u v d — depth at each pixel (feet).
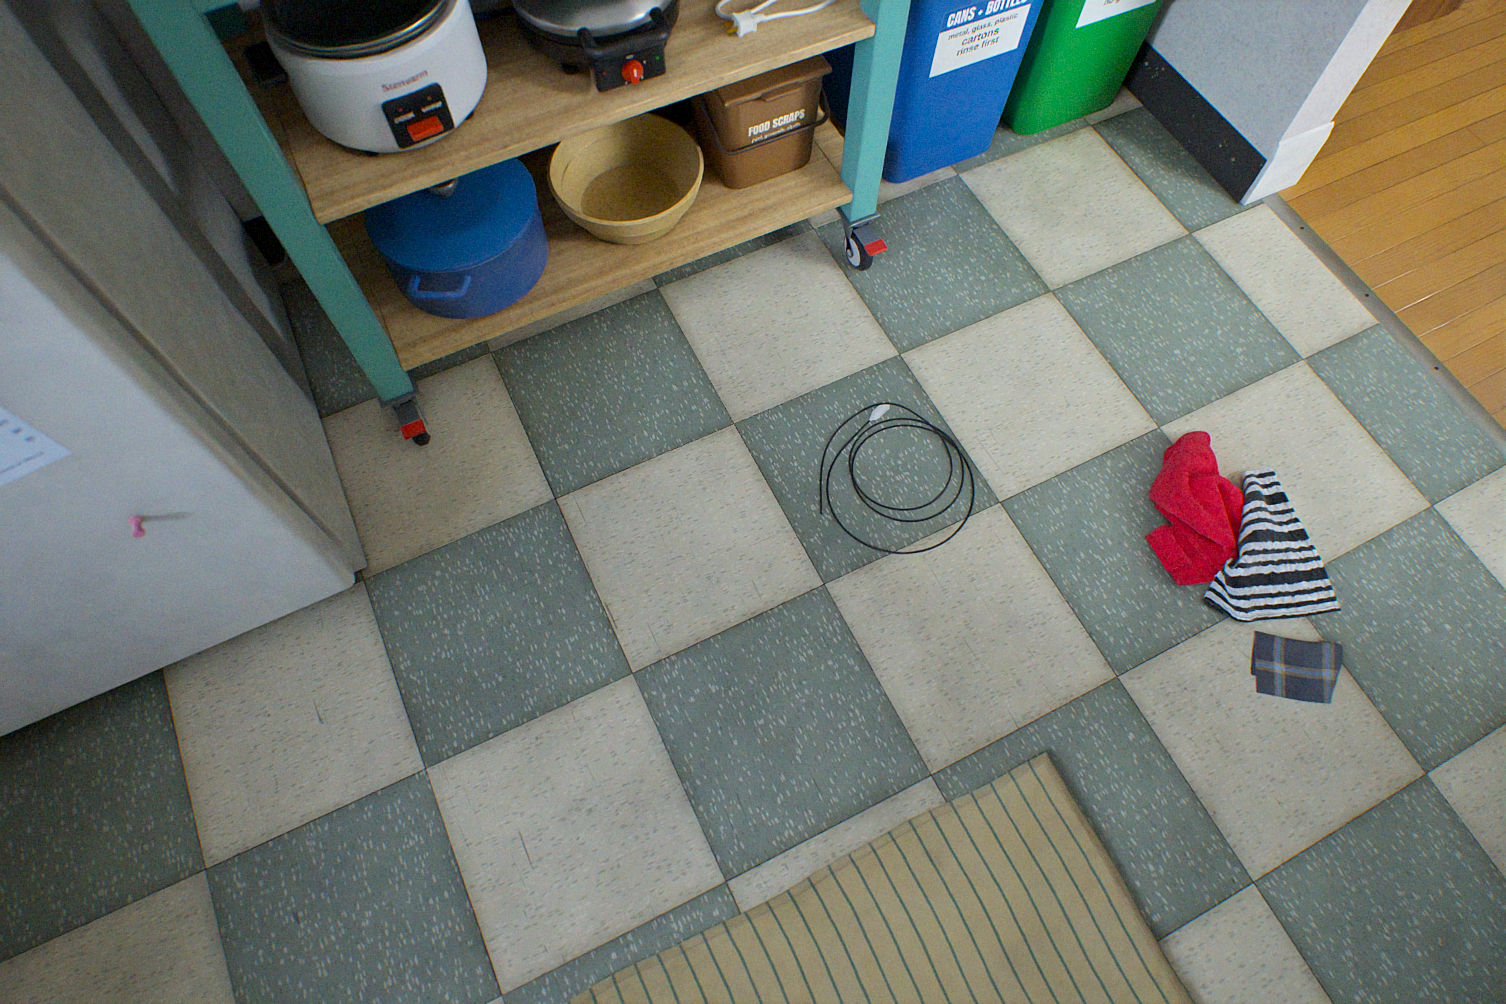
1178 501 4.441
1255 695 4.178
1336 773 4.020
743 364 4.993
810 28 3.875
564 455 4.752
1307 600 4.366
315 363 5.016
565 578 4.453
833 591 4.416
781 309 5.155
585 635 4.326
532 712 4.167
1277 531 4.476
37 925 3.767
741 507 4.615
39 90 2.658
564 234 4.659
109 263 2.662
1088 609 4.368
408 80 3.224
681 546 4.524
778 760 4.068
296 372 4.638
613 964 3.710
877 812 3.967
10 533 2.825
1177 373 4.956
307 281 3.659
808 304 5.170
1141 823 3.937
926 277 5.251
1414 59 6.085
